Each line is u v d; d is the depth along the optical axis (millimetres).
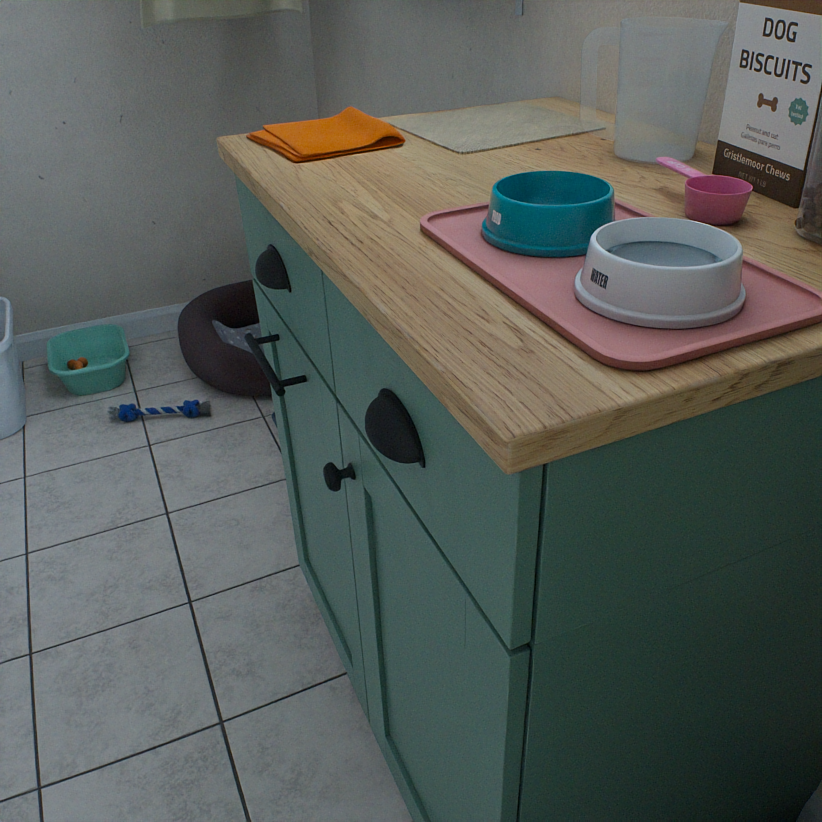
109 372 2159
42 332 2349
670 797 807
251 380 2081
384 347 625
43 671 1369
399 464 671
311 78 2328
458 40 1465
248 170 882
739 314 533
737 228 687
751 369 479
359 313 667
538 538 492
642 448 483
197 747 1239
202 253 2449
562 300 559
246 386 2091
